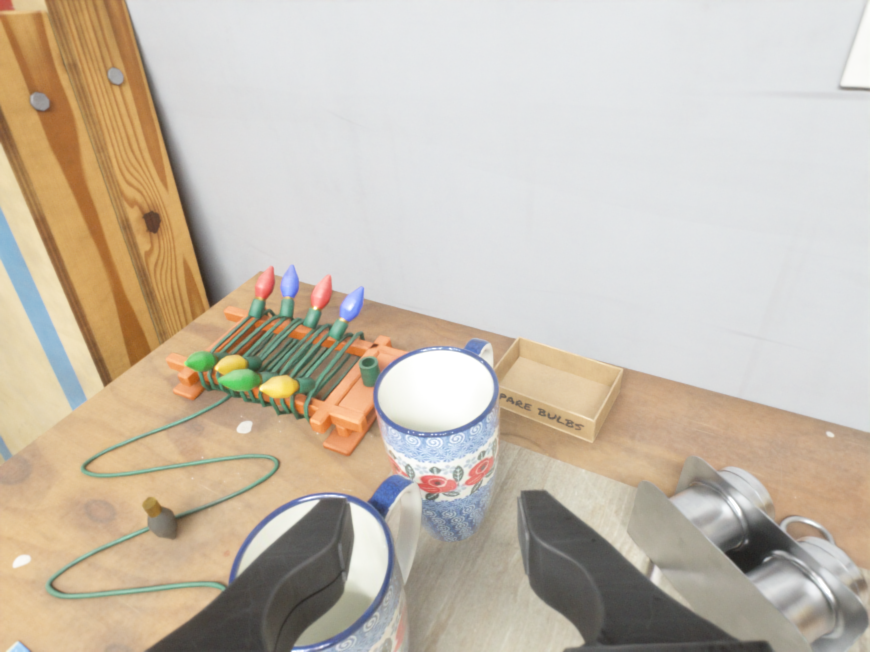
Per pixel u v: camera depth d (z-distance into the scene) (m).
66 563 0.457
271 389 0.474
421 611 0.397
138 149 0.671
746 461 0.470
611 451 0.491
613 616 0.131
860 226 0.395
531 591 0.401
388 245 0.640
